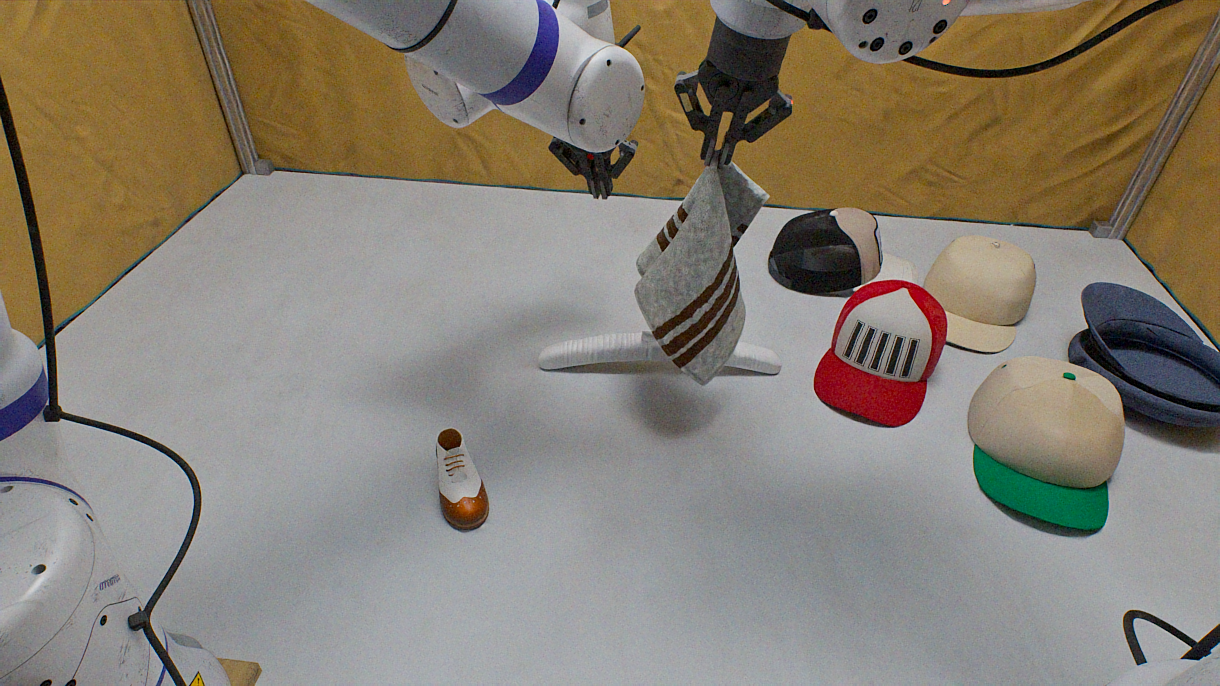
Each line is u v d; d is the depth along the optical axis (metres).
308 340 1.151
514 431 1.006
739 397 1.073
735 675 0.743
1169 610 0.815
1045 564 0.858
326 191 1.549
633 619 0.789
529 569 0.834
